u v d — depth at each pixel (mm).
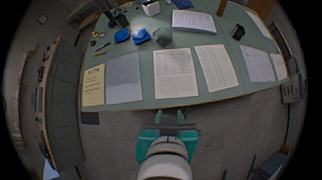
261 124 936
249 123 1026
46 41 975
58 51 1103
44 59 960
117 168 1273
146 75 511
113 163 1303
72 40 1909
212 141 1127
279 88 871
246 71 409
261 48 394
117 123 1423
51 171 535
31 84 714
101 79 561
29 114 580
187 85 464
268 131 830
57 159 700
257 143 874
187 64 482
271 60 354
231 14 494
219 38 477
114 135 1395
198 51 485
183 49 502
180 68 485
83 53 1894
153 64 516
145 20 598
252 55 410
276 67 329
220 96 423
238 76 418
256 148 852
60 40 1092
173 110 1319
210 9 534
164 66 502
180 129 169
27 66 545
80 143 1454
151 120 1345
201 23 483
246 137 988
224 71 439
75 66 1634
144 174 90
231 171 895
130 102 499
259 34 409
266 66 368
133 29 597
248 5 1149
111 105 516
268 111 926
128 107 496
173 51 509
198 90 450
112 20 614
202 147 1139
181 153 114
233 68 430
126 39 587
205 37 494
